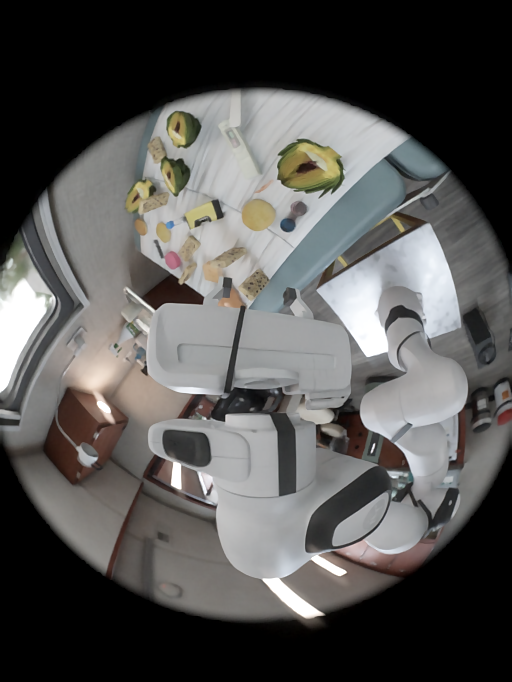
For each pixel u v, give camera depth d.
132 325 0.793
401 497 0.190
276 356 0.139
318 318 1.343
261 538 0.065
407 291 0.318
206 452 0.085
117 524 0.316
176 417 1.348
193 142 0.103
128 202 0.211
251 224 0.255
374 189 0.113
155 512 0.784
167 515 0.844
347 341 0.164
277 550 0.059
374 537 0.097
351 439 1.926
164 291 0.918
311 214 0.202
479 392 0.553
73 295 0.333
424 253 0.217
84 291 0.383
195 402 1.447
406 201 0.100
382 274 0.346
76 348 0.442
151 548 0.351
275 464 0.085
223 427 0.109
